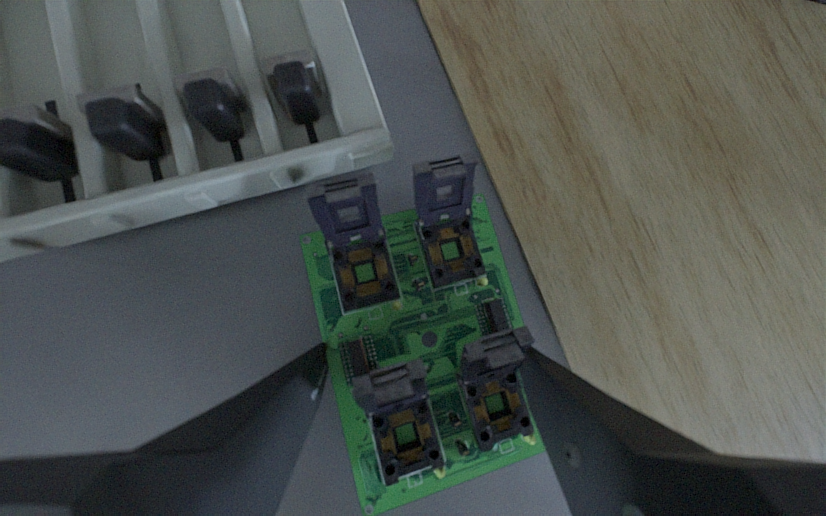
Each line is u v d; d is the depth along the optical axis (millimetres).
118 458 51
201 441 68
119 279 124
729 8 181
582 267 144
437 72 155
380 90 150
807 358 150
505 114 153
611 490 72
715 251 154
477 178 148
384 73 152
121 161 110
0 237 92
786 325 151
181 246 128
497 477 128
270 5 126
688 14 177
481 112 152
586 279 144
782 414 144
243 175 103
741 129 168
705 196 158
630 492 66
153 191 98
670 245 151
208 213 132
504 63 158
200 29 121
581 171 152
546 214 147
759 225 159
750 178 163
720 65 173
